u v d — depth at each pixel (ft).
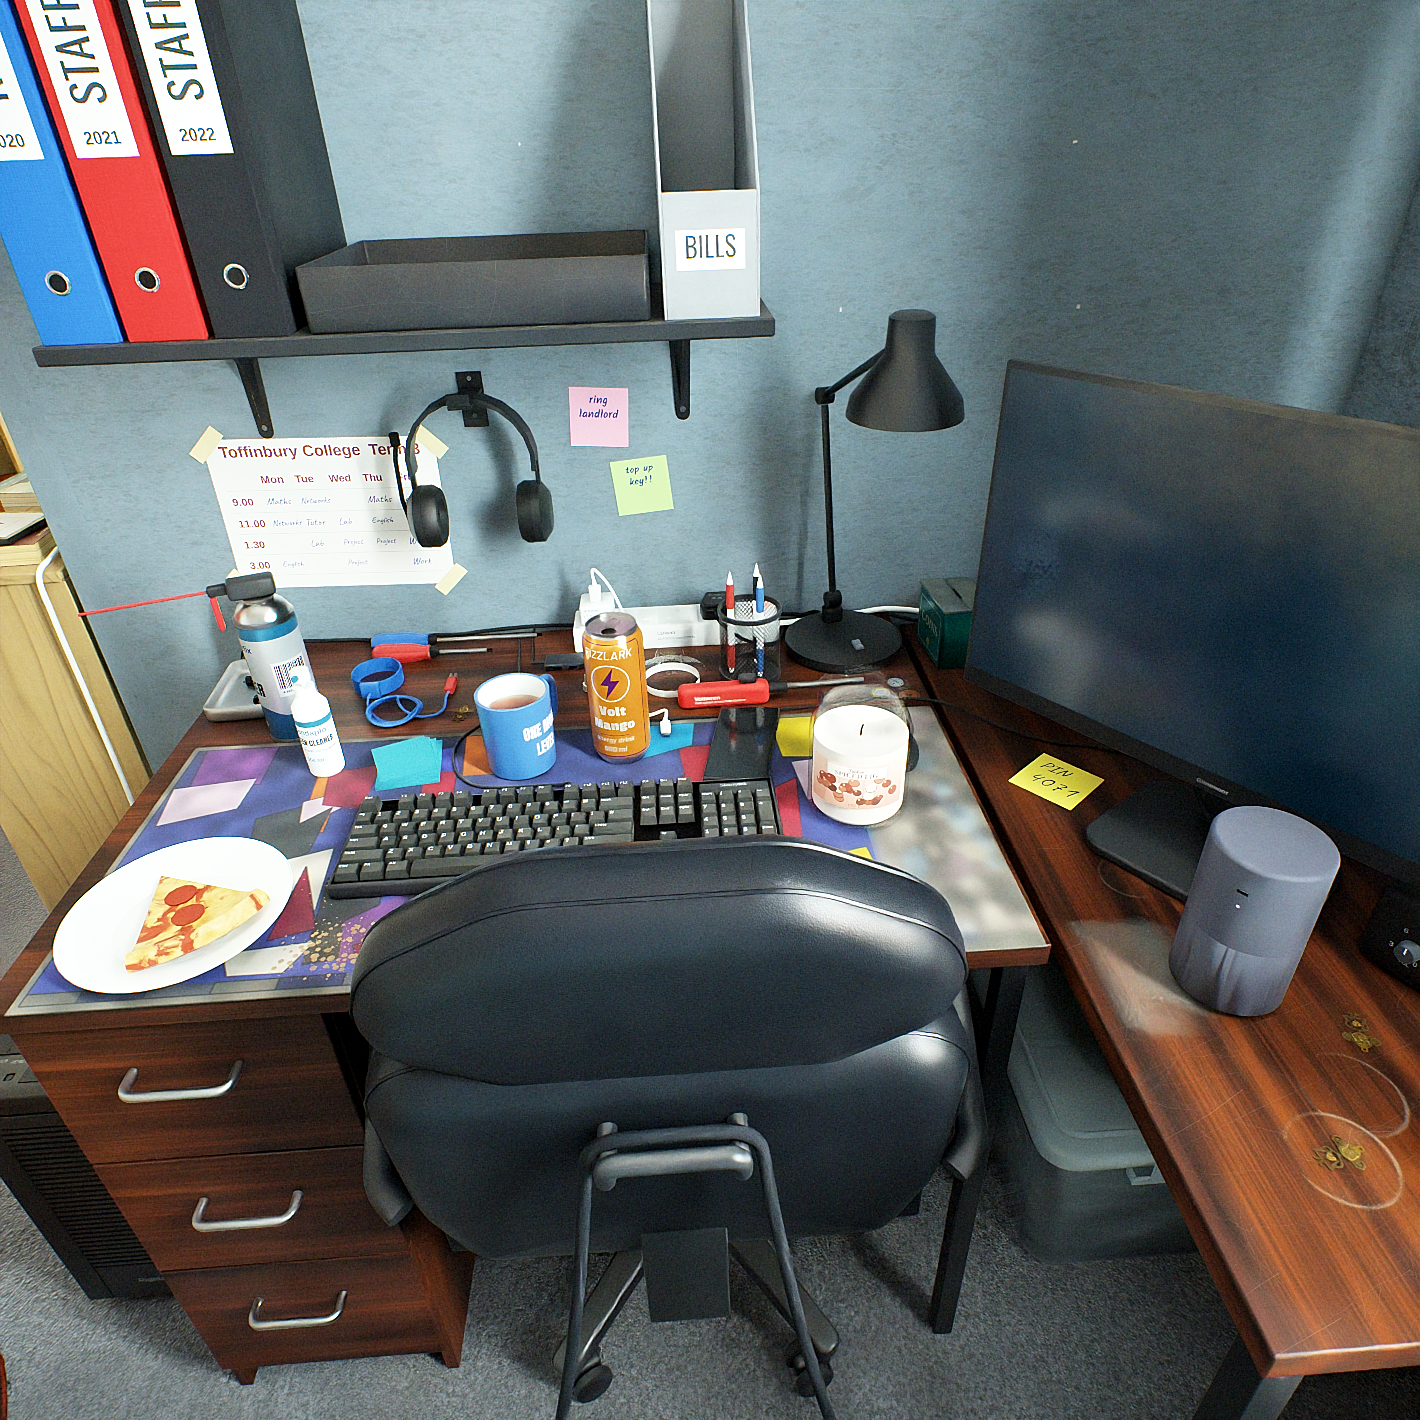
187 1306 3.543
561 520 4.289
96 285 2.905
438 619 4.510
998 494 3.048
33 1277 4.377
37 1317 4.228
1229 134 3.641
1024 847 3.189
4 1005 2.647
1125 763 3.579
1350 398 4.209
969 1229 3.637
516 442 4.092
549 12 3.312
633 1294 4.239
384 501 4.191
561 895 1.899
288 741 3.729
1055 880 3.048
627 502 4.259
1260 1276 2.004
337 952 2.766
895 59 3.447
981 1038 3.132
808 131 3.549
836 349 3.970
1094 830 3.183
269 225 2.896
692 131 3.490
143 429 3.967
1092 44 3.460
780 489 4.276
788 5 3.344
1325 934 2.818
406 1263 3.482
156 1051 2.806
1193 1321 4.080
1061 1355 3.983
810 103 3.503
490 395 3.982
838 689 3.167
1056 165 3.660
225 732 3.824
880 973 2.017
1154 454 2.609
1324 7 3.445
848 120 3.539
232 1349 3.726
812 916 1.916
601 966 1.914
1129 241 3.820
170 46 2.606
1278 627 2.509
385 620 4.496
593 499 4.247
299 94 3.213
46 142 2.705
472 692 4.038
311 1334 3.703
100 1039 2.764
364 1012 2.067
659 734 3.700
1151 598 2.761
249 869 3.038
